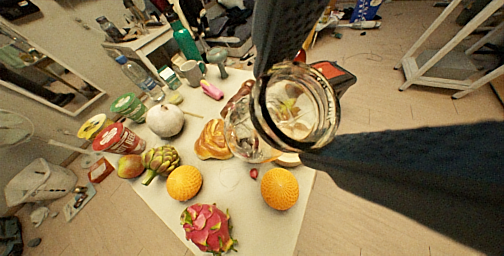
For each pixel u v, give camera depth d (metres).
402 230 0.689
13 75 0.938
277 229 0.263
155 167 0.307
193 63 0.562
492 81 1.024
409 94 1.152
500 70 0.804
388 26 1.835
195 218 0.219
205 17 1.319
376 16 2.014
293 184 0.248
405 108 1.084
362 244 0.689
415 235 0.668
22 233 1.058
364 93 1.247
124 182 1.167
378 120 1.069
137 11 1.533
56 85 1.131
